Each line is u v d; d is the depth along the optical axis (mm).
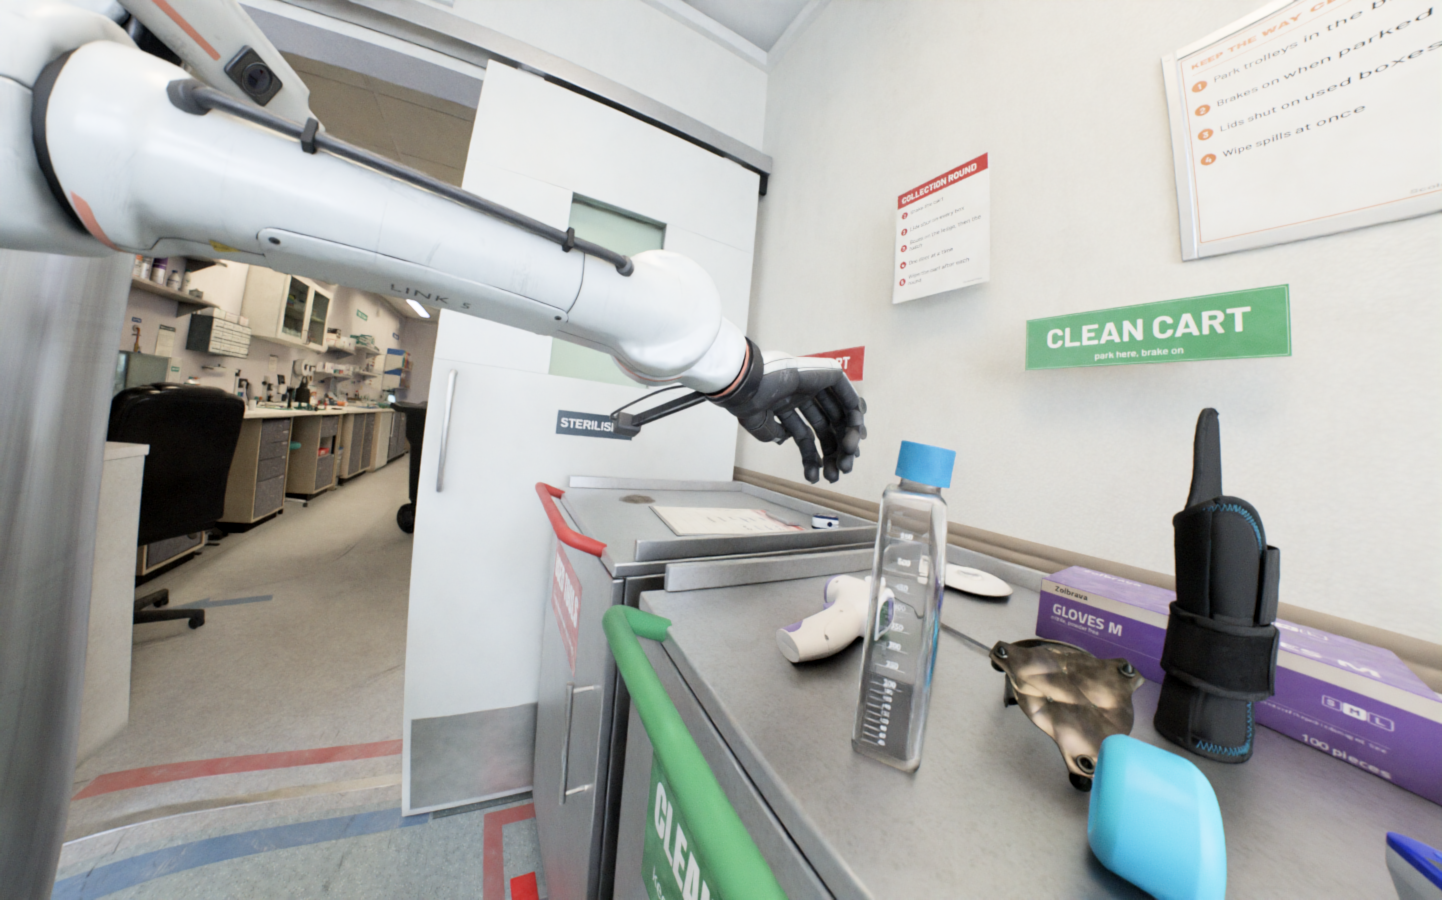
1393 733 202
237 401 1532
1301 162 364
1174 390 470
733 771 241
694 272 279
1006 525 656
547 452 1115
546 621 953
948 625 418
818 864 169
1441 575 286
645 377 296
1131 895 138
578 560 702
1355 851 160
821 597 473
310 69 1716
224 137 120
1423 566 292
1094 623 354
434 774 965
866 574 573
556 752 730
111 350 213
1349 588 320
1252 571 216
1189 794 132
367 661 1532
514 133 1060
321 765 1022
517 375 1077
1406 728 199
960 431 752
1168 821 130
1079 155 590
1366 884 148
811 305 1196
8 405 176
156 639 1337
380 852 831
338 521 3136
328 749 1081
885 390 924
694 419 1335
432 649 975
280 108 264
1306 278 361
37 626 186
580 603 656
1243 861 151
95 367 204
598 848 504
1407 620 295
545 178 1103
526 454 1089
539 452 1105
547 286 210
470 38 985
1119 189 538
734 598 448
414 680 953
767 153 1516
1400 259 312
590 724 543
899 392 889
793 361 354
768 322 1395
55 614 192
